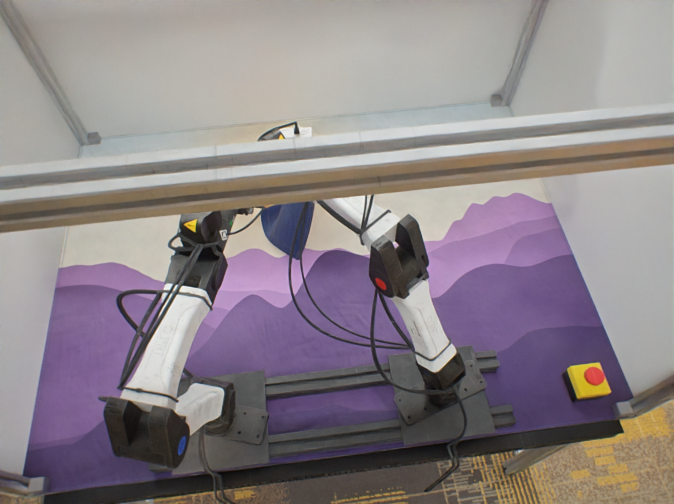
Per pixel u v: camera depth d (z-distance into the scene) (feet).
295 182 1.034
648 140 1.057
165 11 4.176
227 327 4.141
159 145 5.167
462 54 4.904
